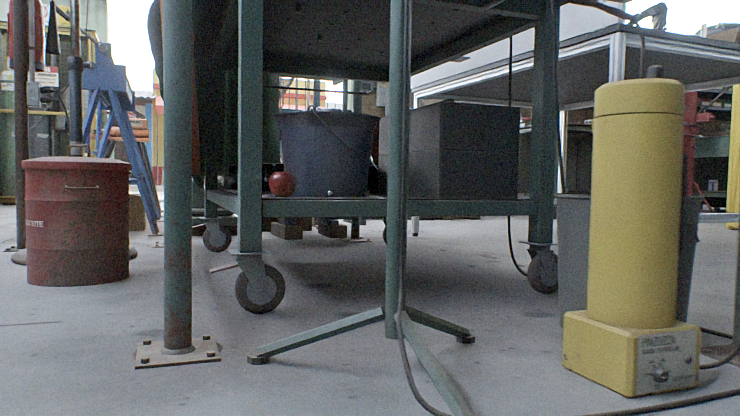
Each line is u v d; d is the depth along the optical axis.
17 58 2.261
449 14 1.695
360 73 2.514
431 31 1.892
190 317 0.993
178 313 0.972
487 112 1.533
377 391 0.833
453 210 1.449
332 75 2.469
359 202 1.356
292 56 2.315
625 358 0.818
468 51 1.943
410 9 0.883
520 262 2.198
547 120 1.533
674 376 0.844
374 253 2.395
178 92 0.953
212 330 1.150
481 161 1.535
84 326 1.164
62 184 1.556
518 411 0.769
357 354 1.008
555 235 3.349
